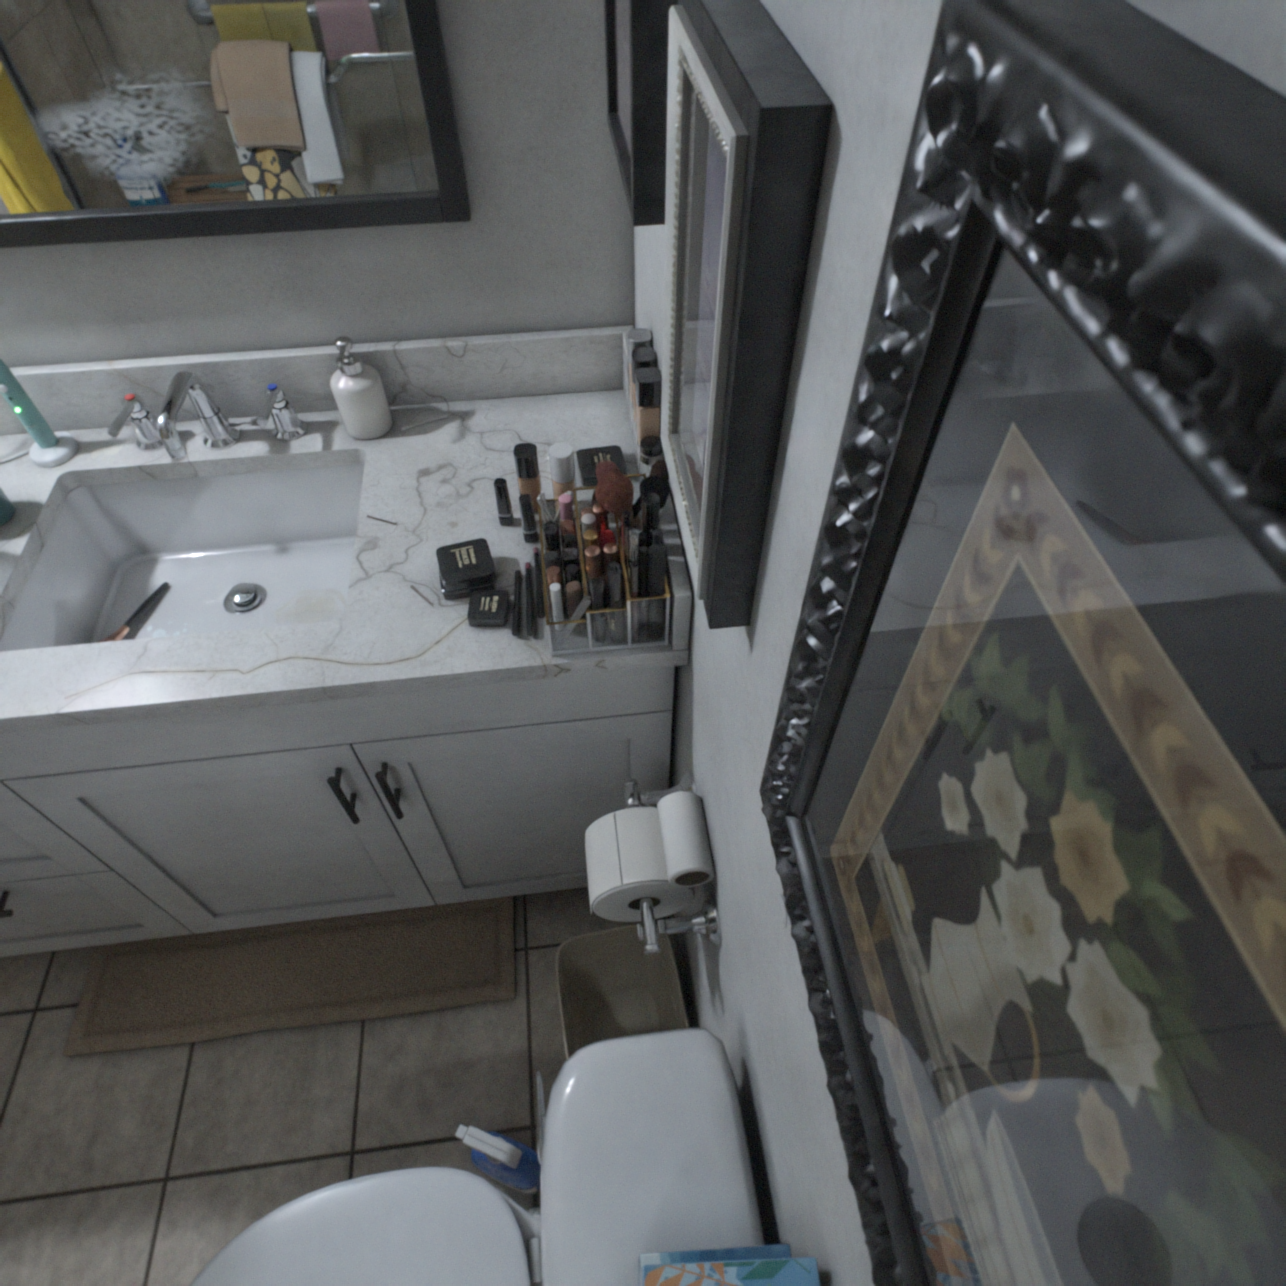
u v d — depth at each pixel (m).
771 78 0.377
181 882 1.422
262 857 1.387
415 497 1.171
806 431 0.445
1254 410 0.126
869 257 0.337
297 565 1.327
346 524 1.344
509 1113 1.482
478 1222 1.032
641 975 1.573
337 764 1.175
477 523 1.137
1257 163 0.128
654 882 0.976
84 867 1.322
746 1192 0.775
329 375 1.248
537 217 1.125
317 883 1.492
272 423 1.278
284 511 1.312
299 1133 1.463
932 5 0.266
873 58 0.314
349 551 1.347
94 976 1.614
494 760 1.233
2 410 1.228
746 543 0.568
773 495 0.529
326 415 1.290
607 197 1.116
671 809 0.997
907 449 0.269
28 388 1.206
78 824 1.217
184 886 1.436
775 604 0.552
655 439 1.048
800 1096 0.622
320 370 1.240
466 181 1.078
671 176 0.569
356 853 1.418
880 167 0.317
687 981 1.458
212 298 1.158
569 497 1.029
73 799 1.162
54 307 1.141
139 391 1.231
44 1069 1.528
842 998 0.415
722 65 0.415
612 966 1.533
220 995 1.593
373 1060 1.536
